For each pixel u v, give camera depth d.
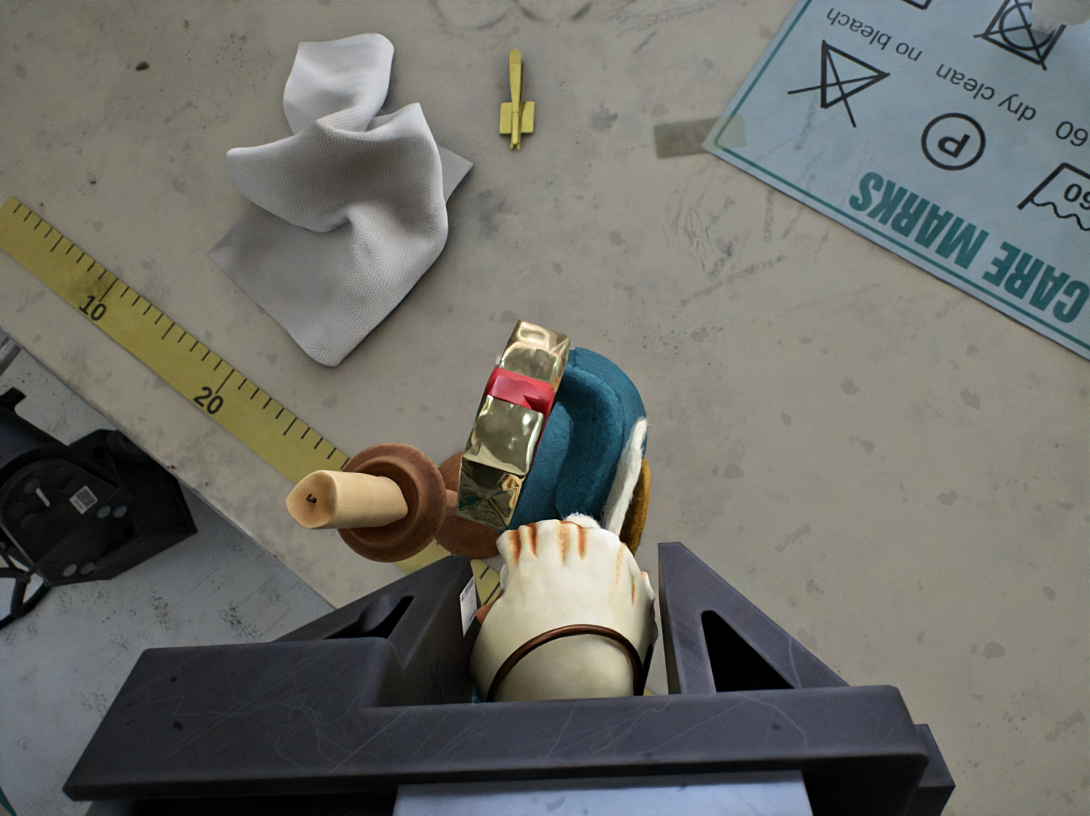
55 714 0.562
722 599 0.109
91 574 0.516
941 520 0.333
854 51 0.374
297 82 0.401
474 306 0.378
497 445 0.113
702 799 0.063
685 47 0.387
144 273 0.404
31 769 0.558
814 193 0.364
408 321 0.381
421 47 0.406
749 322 0.359
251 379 0.386
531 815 0.063
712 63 0.383
